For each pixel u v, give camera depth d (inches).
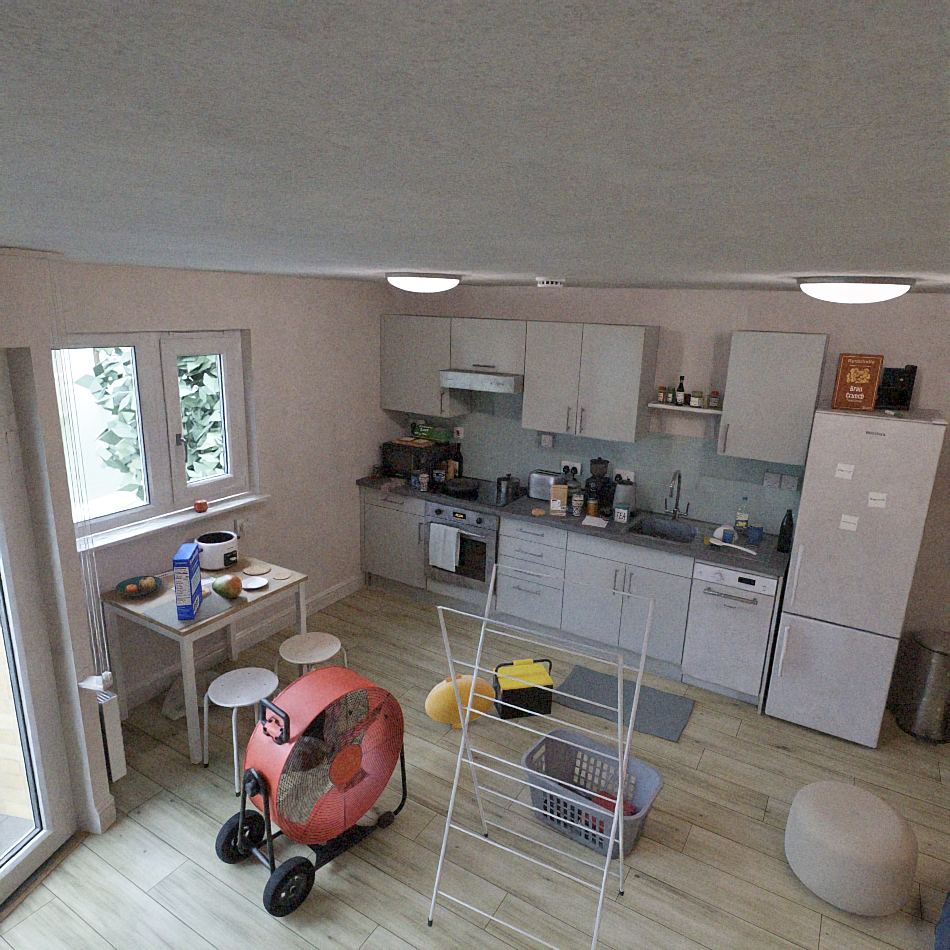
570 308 176.91
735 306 155.59
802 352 139.04
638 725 142.93
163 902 98.31
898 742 140.76
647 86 14.72
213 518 155.05
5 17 12.10
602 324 161.14
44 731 101.41
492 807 118.93
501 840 111.68
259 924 95.36
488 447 199.00
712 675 152.83
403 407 197.26
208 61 14.04
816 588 135.44
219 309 147.37
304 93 16.03
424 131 19.25
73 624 101.24
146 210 40.06
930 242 43.52
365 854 107.98
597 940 94.61
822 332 147.37
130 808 115.98
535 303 181.87
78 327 121.97
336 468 189.31
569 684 157.56
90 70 14.86
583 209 33.75
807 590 136.44
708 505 168.12
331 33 12.34
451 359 184.95
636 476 176.54
